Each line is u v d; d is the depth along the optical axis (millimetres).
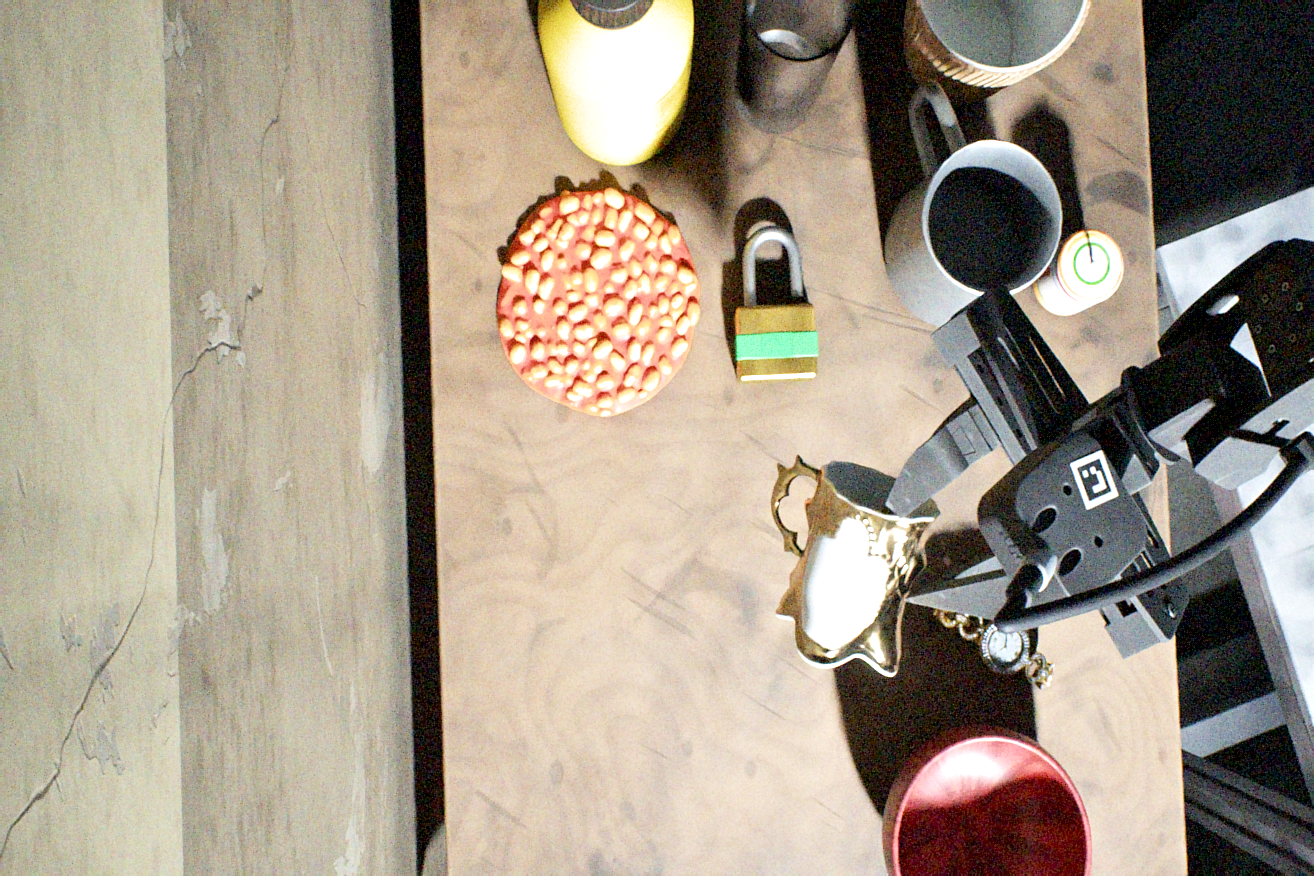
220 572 513
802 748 832
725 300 843
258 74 590
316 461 666
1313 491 983
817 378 841
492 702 832
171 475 465
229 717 518
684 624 835
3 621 342
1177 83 1639
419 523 948
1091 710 834
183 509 476
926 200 744
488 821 830
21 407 357
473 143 846
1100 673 834
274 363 598
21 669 351
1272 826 1117
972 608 602
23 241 361
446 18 849
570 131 817
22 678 351
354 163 779
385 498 832
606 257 829
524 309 833
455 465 838
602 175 846
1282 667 1005
